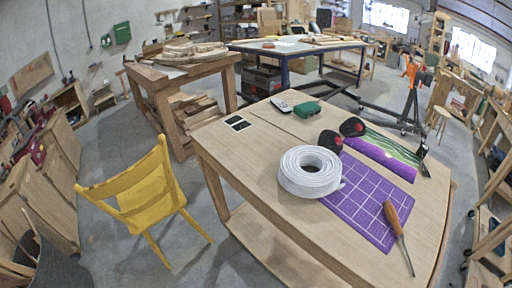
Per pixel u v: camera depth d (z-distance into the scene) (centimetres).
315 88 305.3
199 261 106.5
